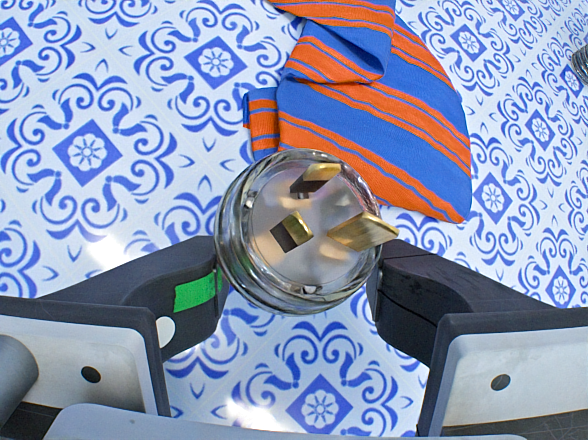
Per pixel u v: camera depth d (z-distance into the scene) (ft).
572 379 0.178
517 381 0.178
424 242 0.619
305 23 0.649
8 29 0.508
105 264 0.487
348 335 0.554
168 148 0.541
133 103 0.540
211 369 0.495
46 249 0.469
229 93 0.583
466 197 0.631
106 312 0.199
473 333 0.186
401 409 0.551
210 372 0.494
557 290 0.682
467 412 0.183
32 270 0.459
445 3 0.761
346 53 0.618
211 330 0.373
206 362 0.495
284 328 0.532
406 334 0.348
